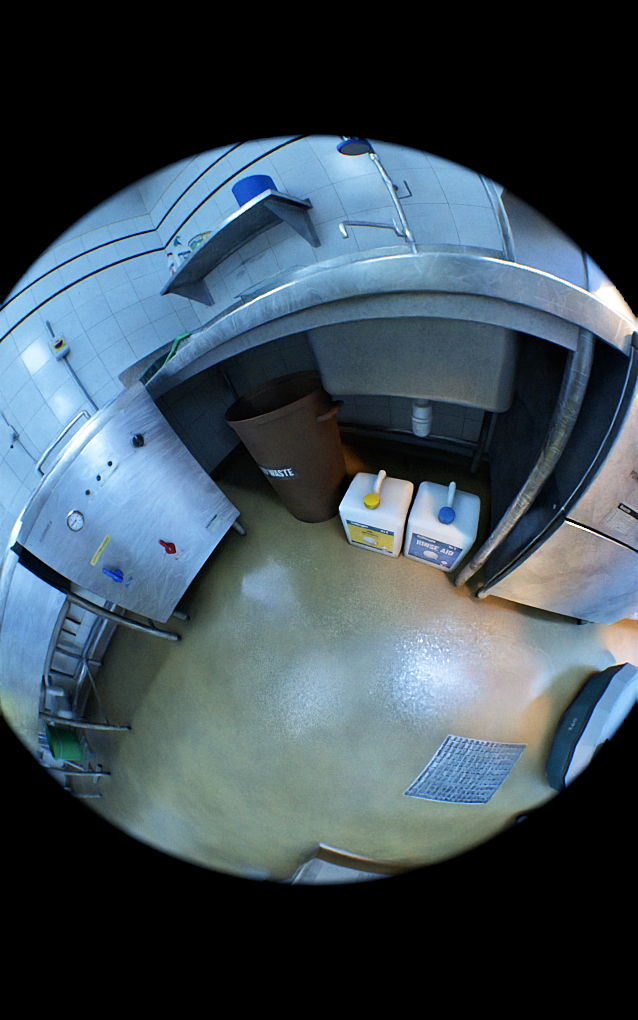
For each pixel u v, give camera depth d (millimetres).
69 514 344
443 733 341
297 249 438
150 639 846
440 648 547
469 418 775
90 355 486
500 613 524
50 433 449
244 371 1238
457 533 523
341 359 376
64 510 331
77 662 585
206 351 325
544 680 270
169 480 655
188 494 739
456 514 554
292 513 1053
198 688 642
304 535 1013
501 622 503
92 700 534
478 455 801
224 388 1363
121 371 702
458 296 118
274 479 814
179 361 380
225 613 862
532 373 268
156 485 615
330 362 394
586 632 248
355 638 668
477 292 87
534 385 272
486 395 269
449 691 438
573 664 217
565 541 193
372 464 1176
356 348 339
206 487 804
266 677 644
